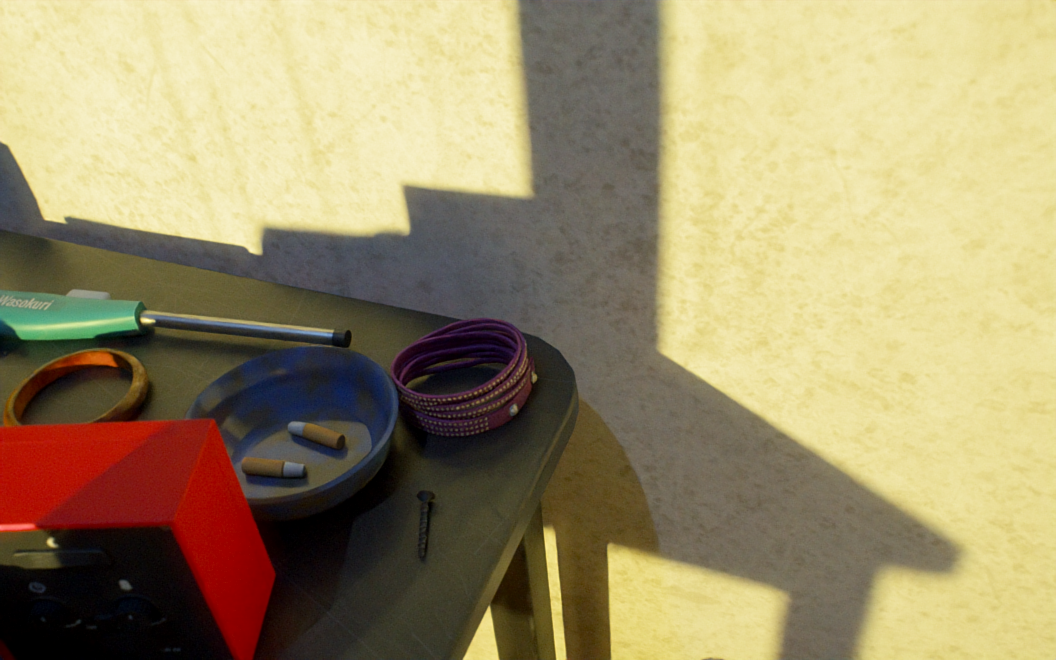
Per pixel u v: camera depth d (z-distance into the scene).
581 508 0.624
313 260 0.570
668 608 0.658
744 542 0.586
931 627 0.572
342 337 0.498
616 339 0.520
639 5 0.399
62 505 0.311
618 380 0.539
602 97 0.432
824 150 0.409
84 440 0.334
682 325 0.497
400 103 0.475
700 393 0.523
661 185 0.450
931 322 0.442
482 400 0.442
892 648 0.597
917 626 0.576
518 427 0.456
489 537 0.407
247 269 0.597
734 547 0.592
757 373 0.499
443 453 0.447
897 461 0.502
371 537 0.411
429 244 0.527
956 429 0.475
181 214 0.587
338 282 0.574
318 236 0.555
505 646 0.609
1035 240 0.400
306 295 0.549
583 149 0.453
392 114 0.481
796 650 0.634
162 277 0.573
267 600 0.384
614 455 0.580
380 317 0.529
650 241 0.472
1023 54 0.357
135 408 0.477
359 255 0.553
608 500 0.609
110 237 0.628
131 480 0.318
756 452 0.535
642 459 0.573
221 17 0.482
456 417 0.445
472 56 0.443
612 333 0.519
